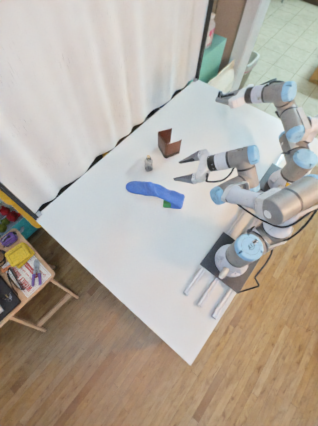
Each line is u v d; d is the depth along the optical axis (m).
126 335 1.539
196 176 0.819
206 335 0.813
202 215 1.027
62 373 1.443
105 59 0.842
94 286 1.685
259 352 1.489
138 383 1.418
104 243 0.970
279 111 0.827
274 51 3.049
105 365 1.462
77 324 1.570
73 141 0.956
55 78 0.737
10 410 1.357
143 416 1.345
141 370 1.449
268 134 1.248
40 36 0.627
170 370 1.448
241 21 1.565
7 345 1.514
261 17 1.574
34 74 0.670
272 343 1.512
